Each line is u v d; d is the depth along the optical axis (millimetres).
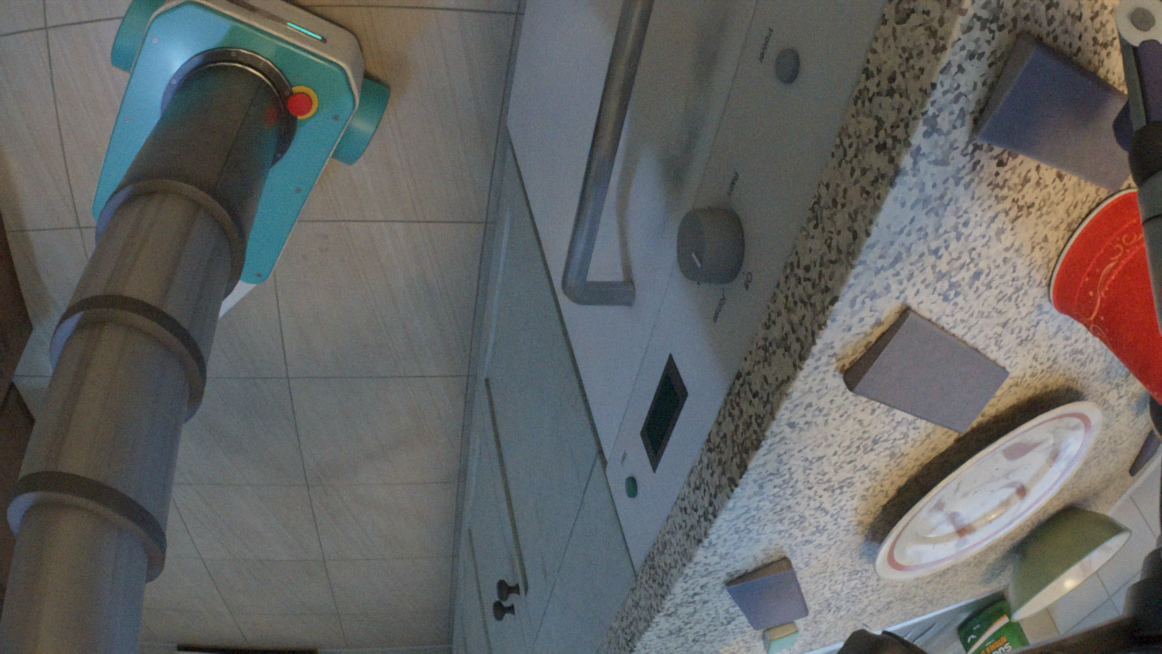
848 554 435
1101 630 98
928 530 437
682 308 424
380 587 2100
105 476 343
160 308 450
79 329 416
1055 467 423
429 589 2168
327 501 1734
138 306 432
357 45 897
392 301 1347
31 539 296
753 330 343
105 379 387
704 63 394
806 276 272
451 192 1215
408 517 1856
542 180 792
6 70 791
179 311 469
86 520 323
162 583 1867
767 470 326
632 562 525
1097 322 262
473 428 1387
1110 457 500
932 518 423
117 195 522
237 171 621
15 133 869
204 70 721
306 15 844
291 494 1682
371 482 1715
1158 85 114
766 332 303
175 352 458
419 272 1316
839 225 250
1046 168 232
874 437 332
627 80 394
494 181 1222
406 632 2375
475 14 1004
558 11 727
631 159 516
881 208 227
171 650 2154
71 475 325
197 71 722
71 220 1020
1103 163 230
